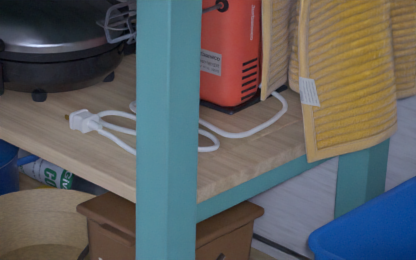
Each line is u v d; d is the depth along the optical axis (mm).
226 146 1312
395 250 1349
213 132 1348
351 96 1171
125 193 1217
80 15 1417
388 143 1474
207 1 1357
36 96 1415
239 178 1256
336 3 1139
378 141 1190
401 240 1354
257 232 1773
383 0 1154
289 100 1450
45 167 1846
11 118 1370
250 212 1405
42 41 1378
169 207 1176
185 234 1210
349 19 1148
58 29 1389
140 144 1173
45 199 1681
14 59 1385
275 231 1744
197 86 1152
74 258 1647
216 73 1382
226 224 1374
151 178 1176
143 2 1110
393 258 1350
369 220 1287
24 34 1381
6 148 1713
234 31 1355
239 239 1401
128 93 1456
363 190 1468
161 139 1148
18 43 1377
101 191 1769
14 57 1384
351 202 1488
